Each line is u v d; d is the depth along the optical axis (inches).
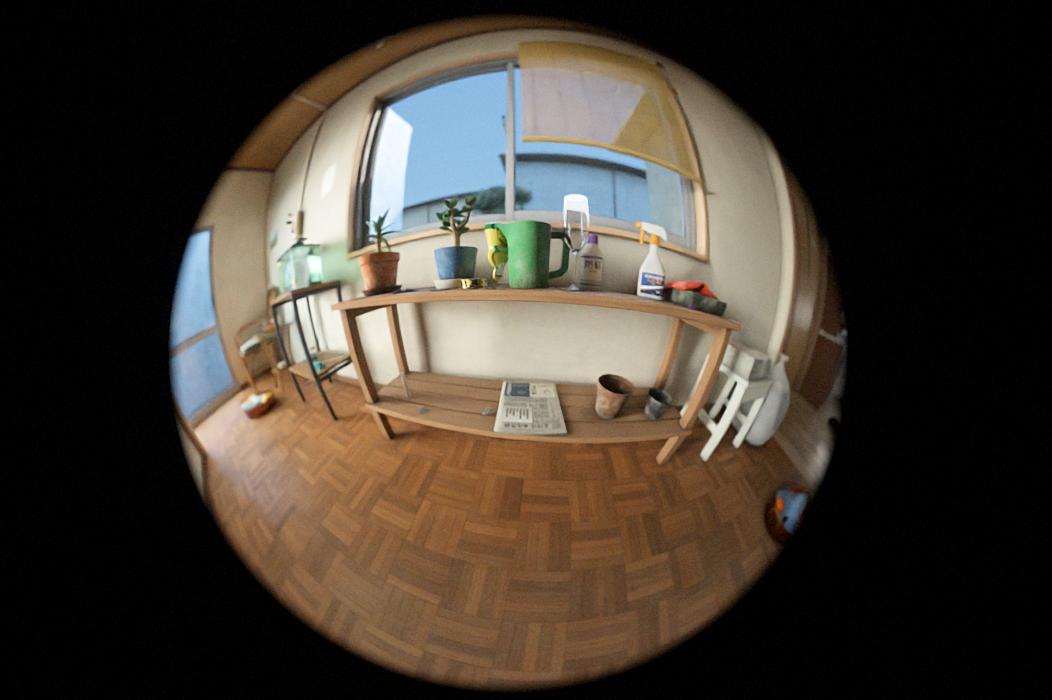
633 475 19.60
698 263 18.26
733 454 15.37
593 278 17.20
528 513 16.84
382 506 15.26
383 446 24.32
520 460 24.28
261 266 27.82
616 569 8.72
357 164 18.17
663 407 18.30
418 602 5.74
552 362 28.98
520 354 29.25
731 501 8.71
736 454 14.98
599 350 27.02
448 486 19.85
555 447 26.27
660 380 24.13
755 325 17.81
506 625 4.65
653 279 16.02
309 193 19.45
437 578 8.85
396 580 7.35
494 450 25.98
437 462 23.23
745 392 12.59
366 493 16.20
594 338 26.43
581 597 6.77
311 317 31.63
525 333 27.78
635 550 10.05
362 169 19.56
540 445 26.80
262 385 30.43
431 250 24.56
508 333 28.17
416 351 32.04
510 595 7.86
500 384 28.92
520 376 30.81
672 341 21.59
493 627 4.39
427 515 15.66
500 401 24.56
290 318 36.43
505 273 24.72
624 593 5.77
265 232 23.62
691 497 13.13
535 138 14.28
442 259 17.06
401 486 18.64
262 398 22.00
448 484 20.13
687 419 16.57
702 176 11.05
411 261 25.57
